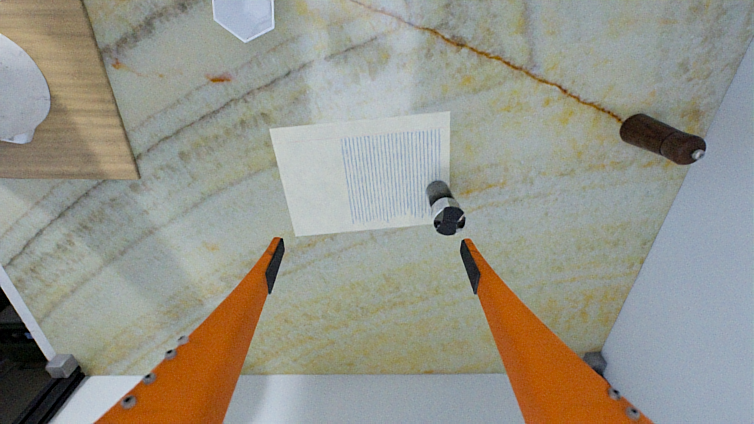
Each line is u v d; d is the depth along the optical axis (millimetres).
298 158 609
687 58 546
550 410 91
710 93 573
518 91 564
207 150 598
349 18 508
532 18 514
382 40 523
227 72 539
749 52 538
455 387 866
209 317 117
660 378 695
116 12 497
